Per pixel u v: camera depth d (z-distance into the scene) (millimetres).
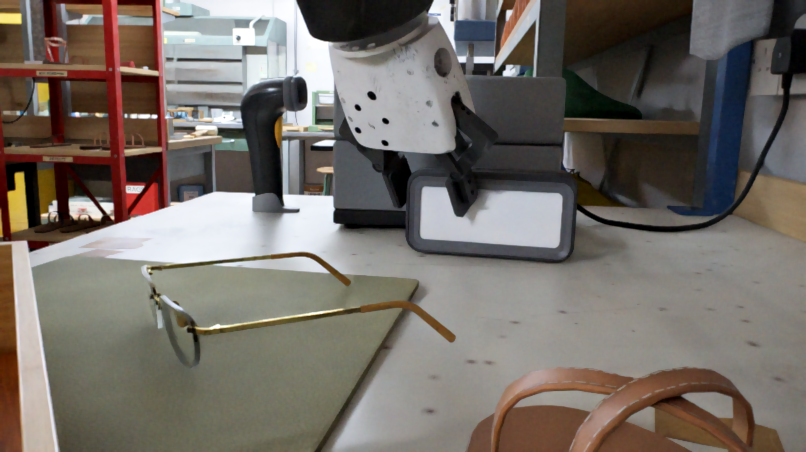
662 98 1355
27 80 2868
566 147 2594
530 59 2210
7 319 303
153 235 654
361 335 368
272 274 496
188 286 458
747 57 847
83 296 428
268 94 771
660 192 1342
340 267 543
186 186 5071
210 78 5091
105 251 578
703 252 639
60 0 2821
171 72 5110
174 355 332
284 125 4948
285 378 308
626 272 550
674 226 748
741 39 573
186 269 505
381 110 517
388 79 490
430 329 395
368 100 516
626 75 1668
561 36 963
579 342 379
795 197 723
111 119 2488
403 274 525
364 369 320
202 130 3518
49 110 3022
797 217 717
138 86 2934
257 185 808
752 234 745
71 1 2818
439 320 413
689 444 265
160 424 261
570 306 450
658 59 1395
